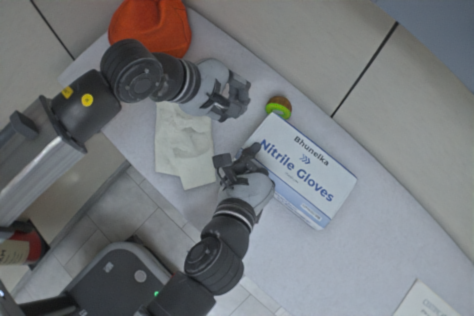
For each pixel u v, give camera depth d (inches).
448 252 24.89
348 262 24.89
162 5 24.33
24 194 13.28
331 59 21.72
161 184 26.35
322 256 25.03
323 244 25.26
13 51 23.24
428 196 24.28
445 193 21.91
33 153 12.25
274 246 25.24
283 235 25.44
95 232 60.60
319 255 25.05
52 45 27.03
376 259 24.91
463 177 18.81
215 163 18.14
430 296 23.87
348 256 25.01
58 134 12.39
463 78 9.43
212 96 17.86
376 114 22.46
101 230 60.73
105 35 29.91
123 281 48.72
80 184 51.66
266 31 24.97
